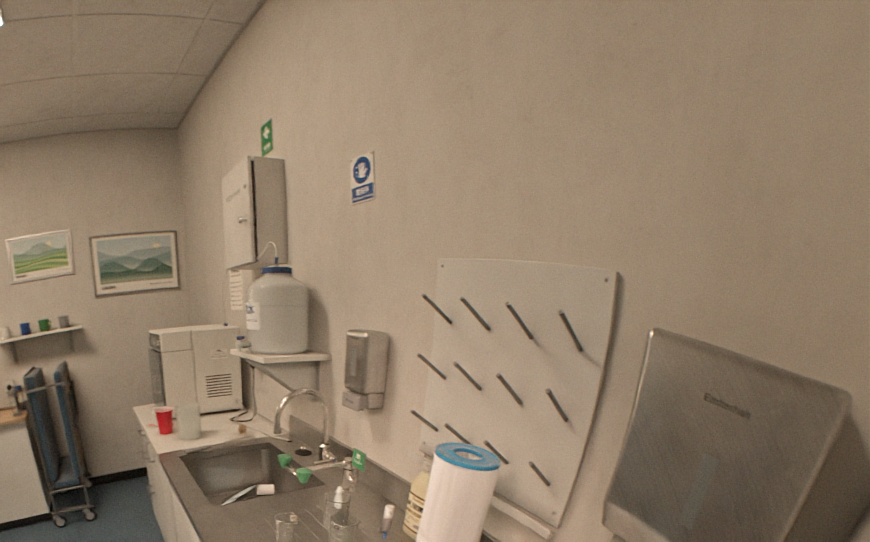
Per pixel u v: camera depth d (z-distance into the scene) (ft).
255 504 4.035
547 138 1.253
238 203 4.429
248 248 4.548
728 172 0.520
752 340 0.757
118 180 7.465
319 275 4.155
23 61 3.179
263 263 4.763
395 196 2.662
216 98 4.824
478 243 2.153
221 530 3.639
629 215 1.089
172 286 9.327
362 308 3.653
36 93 4.269
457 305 2.515
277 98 3.430
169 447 5.621
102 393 10.261
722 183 0.568
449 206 2.225
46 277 8.204
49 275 8.204
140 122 6.460
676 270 0.995
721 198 0.607
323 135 3.084
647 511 1.331
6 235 7.322
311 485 4.709
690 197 0.736
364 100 2.352
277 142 3.872
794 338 0.567
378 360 3.469
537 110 1.183
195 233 7.861
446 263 2.452
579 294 1.589
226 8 2.664
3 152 6.099
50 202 7.251
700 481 1.029
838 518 0.530
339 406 4.565
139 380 10.417
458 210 2.171
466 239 2.232
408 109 2.026
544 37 0.813
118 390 10.367
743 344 0.808
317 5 1.975
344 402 3.895
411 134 2.157
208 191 6.488
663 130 0.660
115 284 8.854
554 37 0.771
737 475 0.846
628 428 1.351
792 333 0.568
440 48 1.407
